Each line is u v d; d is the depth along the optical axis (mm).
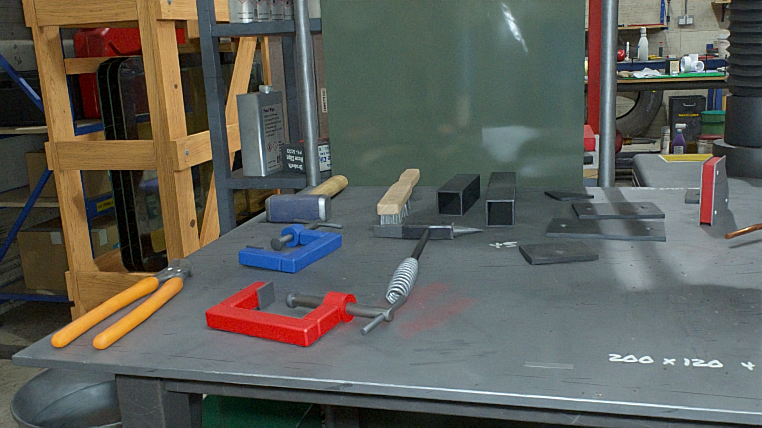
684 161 1659
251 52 2972
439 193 1100
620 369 572
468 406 624
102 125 2945
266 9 1680
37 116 2949
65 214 2557
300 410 1640
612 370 571
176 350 652
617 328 651
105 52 3055
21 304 3401
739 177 1461
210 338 675
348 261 893
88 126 2860
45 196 3025
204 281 844
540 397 536
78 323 694
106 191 3058
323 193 1198
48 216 3566
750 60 1420
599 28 4349
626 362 583
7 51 3300
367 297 763
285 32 1523
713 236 920
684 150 5325
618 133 5516
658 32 7392
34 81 2914
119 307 756
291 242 969
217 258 935
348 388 576
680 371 563
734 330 634
